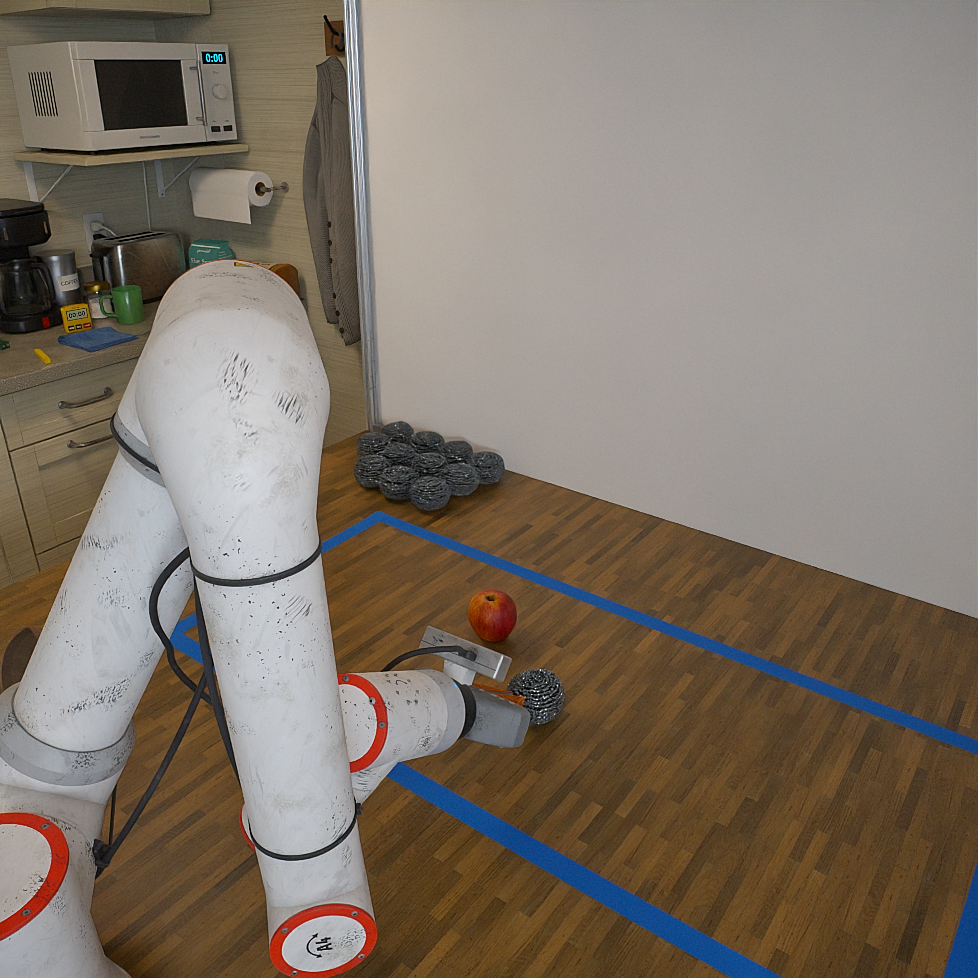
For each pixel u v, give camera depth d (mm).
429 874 828
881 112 1075
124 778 936
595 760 971
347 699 686
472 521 1491
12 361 2052
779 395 1295
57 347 2158
